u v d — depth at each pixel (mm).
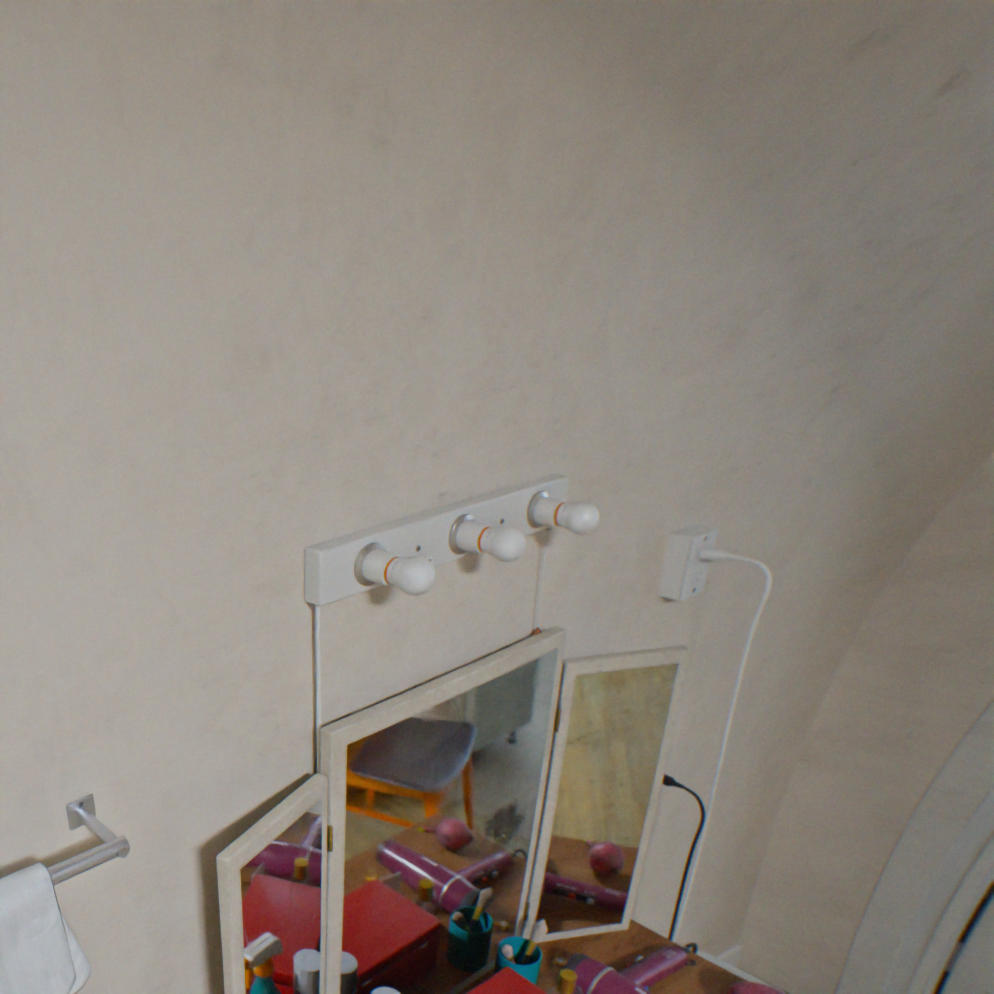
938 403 1554
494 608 1178
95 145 696
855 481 1577
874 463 1573
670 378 1220
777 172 1143
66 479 789
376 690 1108
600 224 1032
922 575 1765
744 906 2169
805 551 1616
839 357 1388
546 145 943
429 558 1029
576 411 1134
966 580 1741
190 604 910
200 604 917
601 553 1278
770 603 1639
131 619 878
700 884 1987
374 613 1057
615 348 1133
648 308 1137
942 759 1840
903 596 1787
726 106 1053
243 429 868
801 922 2111
